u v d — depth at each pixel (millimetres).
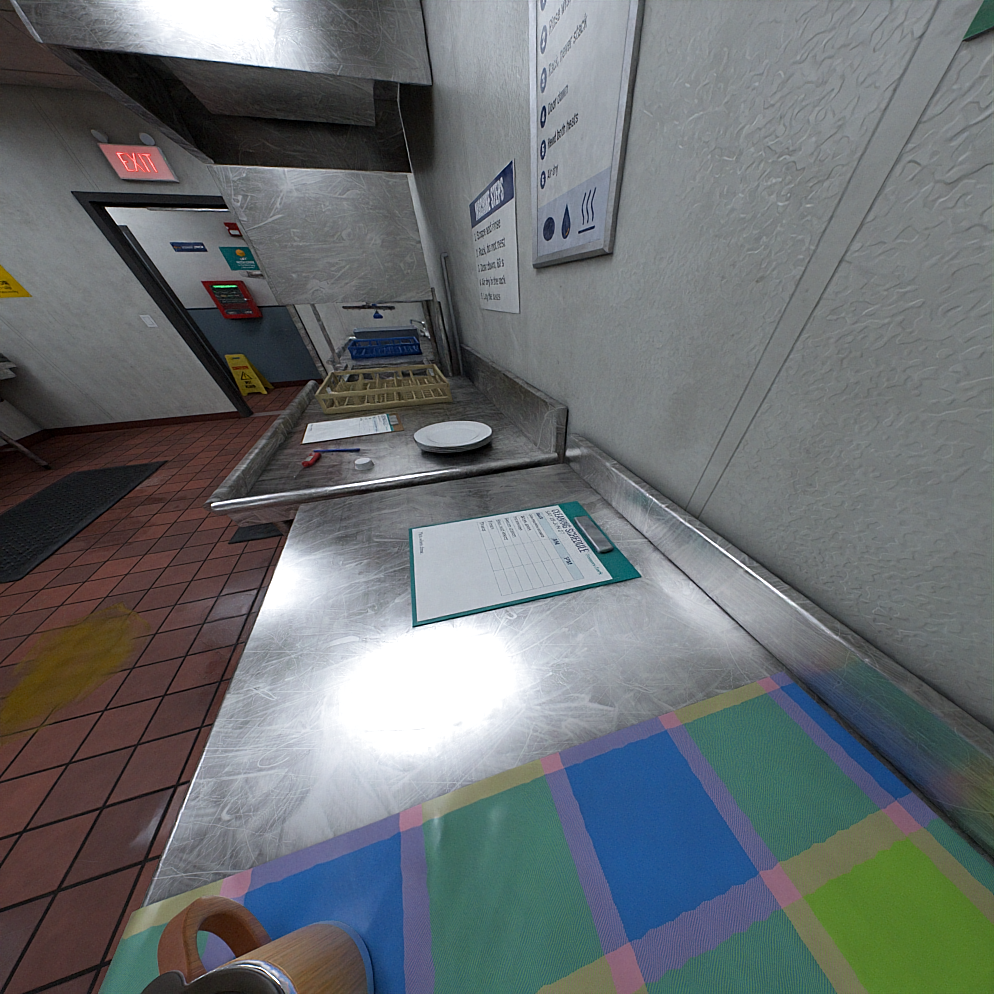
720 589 418
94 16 802
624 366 528
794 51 239
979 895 222
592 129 440
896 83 201
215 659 1201
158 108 1267
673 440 470
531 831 255
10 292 2537
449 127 994
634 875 234
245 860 246
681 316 397
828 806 262
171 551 1724
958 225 194
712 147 310
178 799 867
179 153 2307
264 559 1653
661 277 409
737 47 270
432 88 1041
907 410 236
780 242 280
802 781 276
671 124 341
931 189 199
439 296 2092
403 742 308
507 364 1125
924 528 246
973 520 222
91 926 694
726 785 275
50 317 2691
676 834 251
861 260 237
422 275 1473
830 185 241
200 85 1225
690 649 379
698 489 452
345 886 233
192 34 853
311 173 1175
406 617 427
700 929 214
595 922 217
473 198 973
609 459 617
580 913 221
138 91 1164
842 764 285
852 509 286
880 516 269
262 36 881
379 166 1706
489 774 286
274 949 170
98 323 2794
